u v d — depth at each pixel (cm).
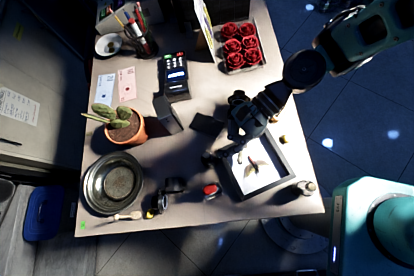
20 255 120.3
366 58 30.7
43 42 125.9
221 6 64.4
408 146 132.6
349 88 151.0
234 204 51.4
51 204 120.9
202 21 54.1
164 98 50.7
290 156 53.3
